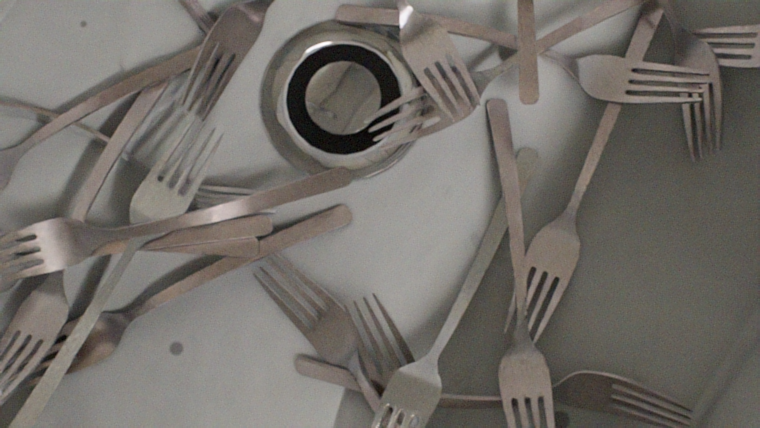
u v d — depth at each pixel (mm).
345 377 766
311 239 795
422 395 734
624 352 778
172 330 787
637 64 789
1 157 806
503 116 798
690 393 772
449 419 773
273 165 804
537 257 787
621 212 793
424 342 782
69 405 781
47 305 768
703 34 811
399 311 785
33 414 754
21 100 815
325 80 809
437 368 744
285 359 782
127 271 794
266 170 803
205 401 779
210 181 803
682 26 797
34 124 812
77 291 793
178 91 814
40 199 804
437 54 785
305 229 786
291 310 782
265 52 817
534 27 777
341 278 790
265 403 778
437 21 793
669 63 809
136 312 779
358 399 777
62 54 820
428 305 786
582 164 799
